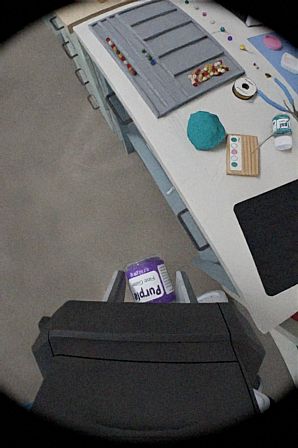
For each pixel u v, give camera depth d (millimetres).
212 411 55
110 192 1166
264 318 348
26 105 1256
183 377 68
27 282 1135
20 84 1279
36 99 1257
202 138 359
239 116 389
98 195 1167
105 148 1195
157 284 151
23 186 1196
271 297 351
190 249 1112
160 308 102
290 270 351
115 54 405
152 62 399
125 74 407
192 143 376
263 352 87
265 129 384
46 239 1155
